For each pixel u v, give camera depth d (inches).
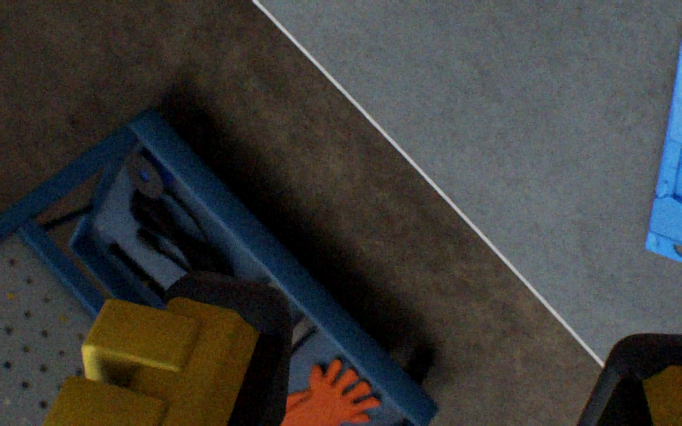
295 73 58.71
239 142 65.87
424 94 11.79
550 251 11.98
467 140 11.79
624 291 11.58
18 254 54.09
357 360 59.92
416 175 57.40
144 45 66.21
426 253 60.75
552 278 12.21
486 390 64.89
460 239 58.19
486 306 60.14
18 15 74.05
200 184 60.56
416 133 12.24
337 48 12.23
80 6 68.24
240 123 64.64
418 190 58.01
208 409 3.44
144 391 3.46
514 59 10.68
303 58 57.55
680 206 10.24
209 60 62.90
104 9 66.69
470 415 67.59
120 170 67.46
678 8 9.07
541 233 11.90
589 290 11.93
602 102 10.27
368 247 63.87
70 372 52.39
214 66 62.94
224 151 67.47
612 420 3.79
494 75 10.98
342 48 12.18
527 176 11.53
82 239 76.04
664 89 9.70
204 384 3.51
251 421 3.48
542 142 11.10
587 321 12.25
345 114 58.11
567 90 10.47
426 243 60.23
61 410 3.32
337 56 12.31
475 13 10.64
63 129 79.45
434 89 11.65
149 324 3.68
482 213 12.33
